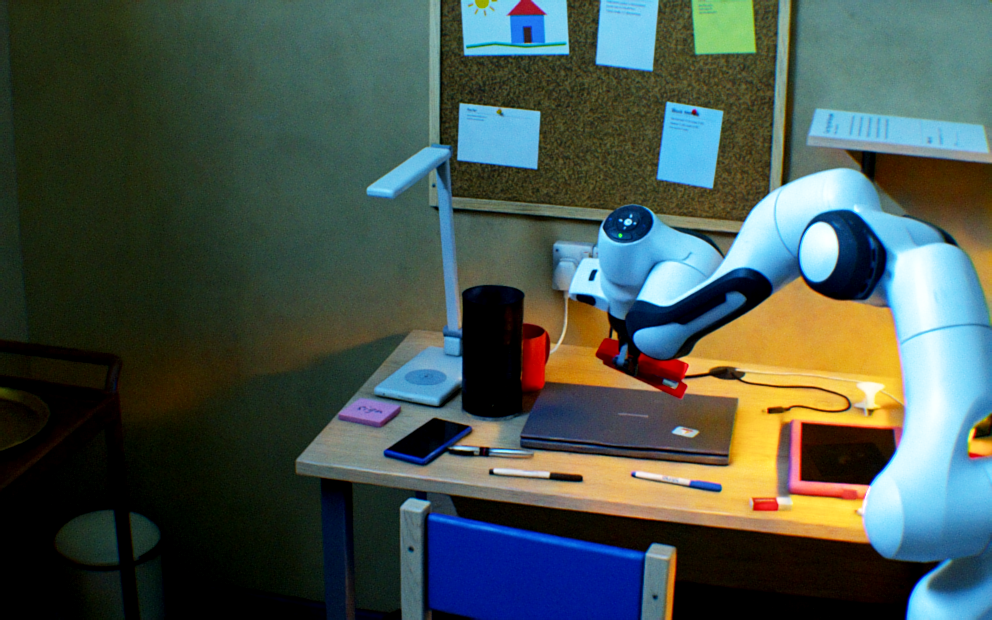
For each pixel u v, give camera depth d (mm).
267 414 3159
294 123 2944
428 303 2989
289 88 2924
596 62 2745
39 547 3372
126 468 3296
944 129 2565
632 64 2729
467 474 2392
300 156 2962
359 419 2564
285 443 3169
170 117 3007
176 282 3118
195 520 3290
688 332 2075
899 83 2628
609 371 2797
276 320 3086
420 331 2979
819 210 1870
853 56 2635
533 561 2085
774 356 2844
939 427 1647
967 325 1685
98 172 3087
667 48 2705
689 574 2860
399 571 3196
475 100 2826
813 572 2795
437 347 2849
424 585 2162
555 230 2878
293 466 3182
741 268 1970
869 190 1872
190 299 3122
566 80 2771
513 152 2837
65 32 3009
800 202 1895
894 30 2601
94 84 3028
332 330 3060
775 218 1930
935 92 2615
